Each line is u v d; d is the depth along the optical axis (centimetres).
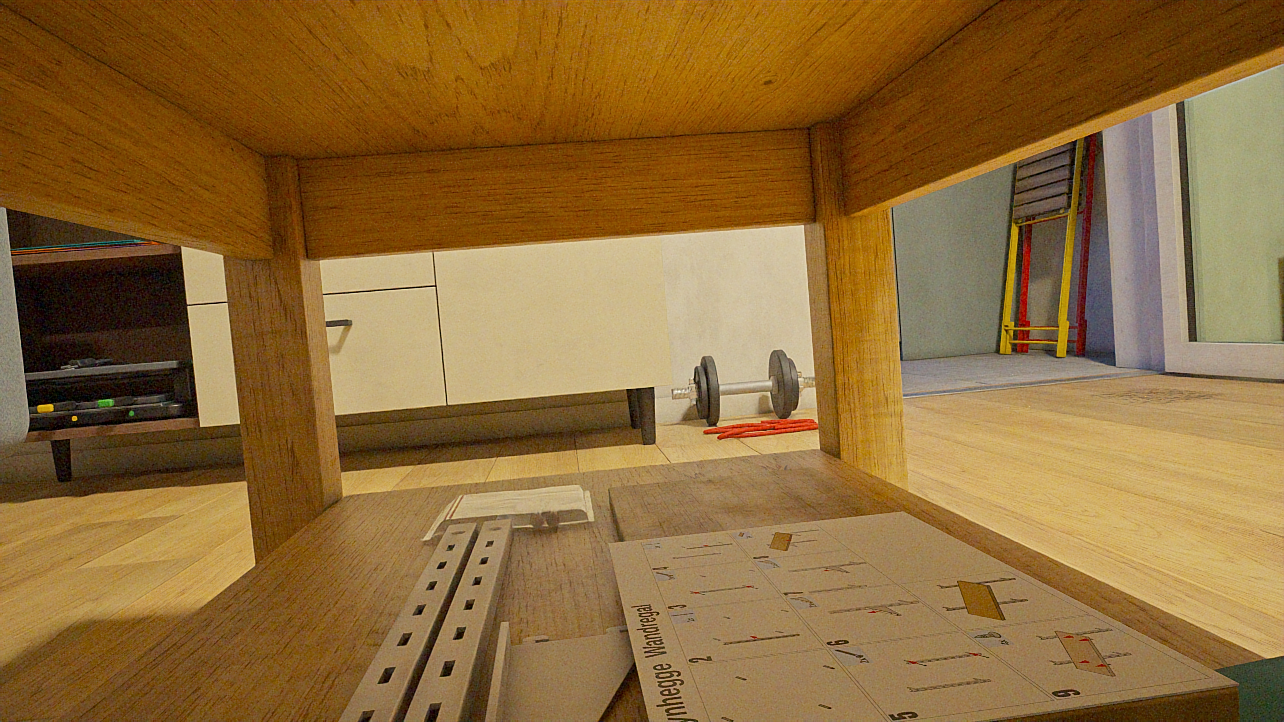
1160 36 30.4
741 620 28.4
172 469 191.8
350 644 33.3
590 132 62.0
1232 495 93.5
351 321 156.5
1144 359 236.7
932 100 48.8
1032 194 318.2
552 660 29.4
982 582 30.1
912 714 20.8
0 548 119.3
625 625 32.3
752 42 44.3
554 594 37.6
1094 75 34.2
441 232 63.8
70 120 35.9
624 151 65.0
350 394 157.7
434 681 26.3
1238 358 191.8
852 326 65.5
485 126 57.6
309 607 38.5
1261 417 141.8
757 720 21.2
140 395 174.2
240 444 195.2
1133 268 238.0
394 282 157.7
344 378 157.5
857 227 65.2
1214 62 28.0
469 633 30.4
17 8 32.4
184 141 47.3
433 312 158.7
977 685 22.0
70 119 35.9
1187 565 71.9
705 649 26.1
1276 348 181.5
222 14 34.8
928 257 346.7
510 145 64.0
